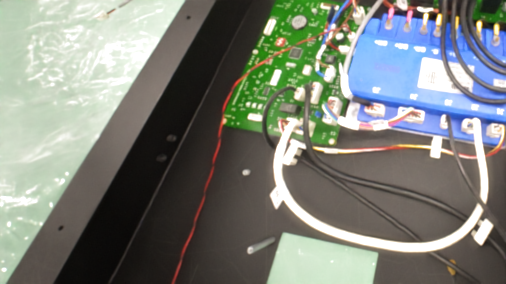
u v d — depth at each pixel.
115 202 0.279
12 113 0.344
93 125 0.339
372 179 0.328
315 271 0.293
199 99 0.363
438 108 0.311
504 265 0.294
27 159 0.306
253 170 0.332
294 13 0.412
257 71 0.373
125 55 0.397
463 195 0.321
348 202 0.318
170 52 0.291
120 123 0.260
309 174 0.330
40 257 0.216
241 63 0.390
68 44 0.404
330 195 0.321
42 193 0.323
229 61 0.391
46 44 0.403
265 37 0.395
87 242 0.260
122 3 0.412
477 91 0.317
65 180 0.329
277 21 0.406
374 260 0.297
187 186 0.324
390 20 0.383
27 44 0.404
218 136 0.348
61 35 0.409
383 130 0.352
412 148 0.343
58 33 0.410
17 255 0.298
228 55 0.395
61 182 0.328
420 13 0.403
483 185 0.260
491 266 0.293
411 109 0.290
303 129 0.292
